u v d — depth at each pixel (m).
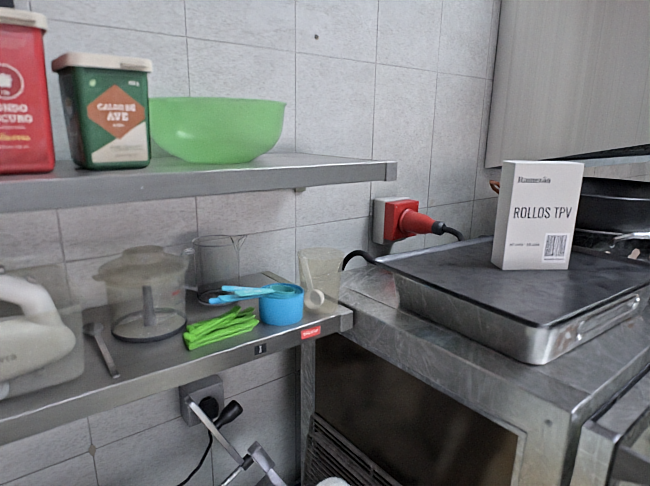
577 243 0.986
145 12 0.775
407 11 1.154
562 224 0.811
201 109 0.621
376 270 1.050
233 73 0.899
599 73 1.200
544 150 1.350
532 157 1.383
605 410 0.601
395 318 0.788
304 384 1.021
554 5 1.264
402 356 0.751
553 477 0.563
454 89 1.339
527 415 0.580
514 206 0.795
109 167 0.579
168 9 0.797
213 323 0.715
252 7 0.894
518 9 1.347
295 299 0.759
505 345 0.655
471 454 0.661
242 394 1.090
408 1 1.149
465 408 0.658
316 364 0.965
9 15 0.463
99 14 0.733
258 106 0.652
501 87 1.428
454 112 1.362
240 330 0.732
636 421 0.550
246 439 1.128
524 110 1.380
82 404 0.559
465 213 1.514
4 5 0.637
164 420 0.971
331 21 1.017
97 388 0.572
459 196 1.472
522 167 0.777
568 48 1.252
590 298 0.693
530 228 0.808
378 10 1.094
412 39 1.187
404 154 1.263
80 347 0.676
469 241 1.003
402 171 1.273
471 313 0.693
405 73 1.198
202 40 0.847
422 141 1.299
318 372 0.963
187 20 0.821
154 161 0.734
